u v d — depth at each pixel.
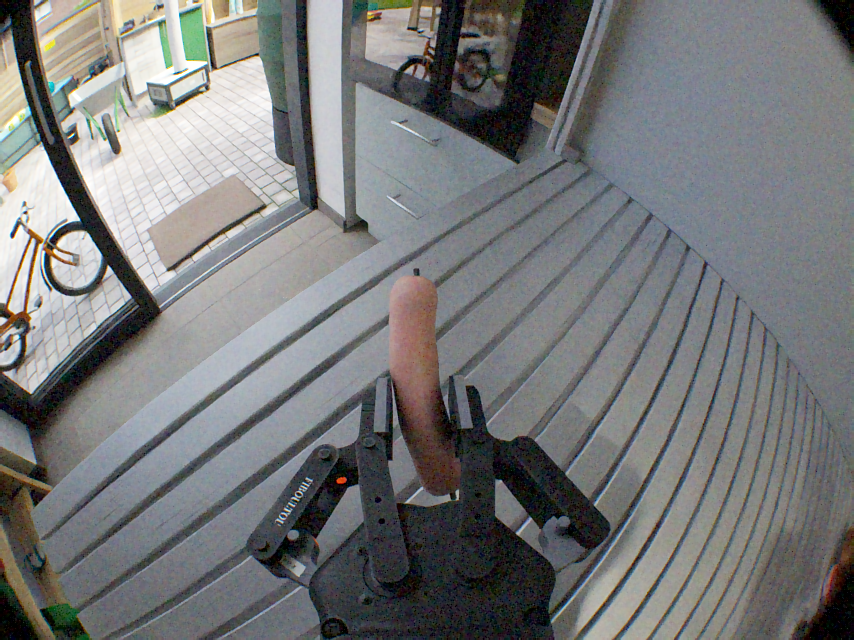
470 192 0.470
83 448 0.903
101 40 2.840
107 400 1.039
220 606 0.186
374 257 0.391
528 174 0.513
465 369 0.344
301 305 0.349
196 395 0.285
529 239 0.433
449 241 0.415
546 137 0.699
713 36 0.250
